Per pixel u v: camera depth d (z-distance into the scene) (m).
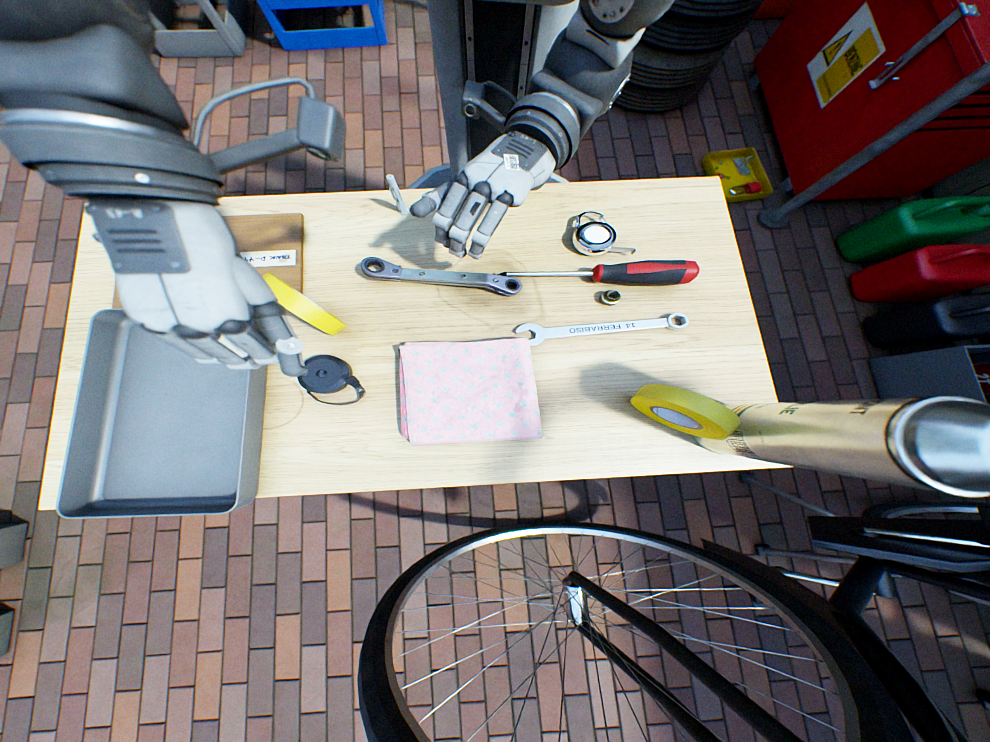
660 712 0.792
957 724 0.791
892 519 0.657
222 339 0.169
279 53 1.154
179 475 0.294
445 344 0.301
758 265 1.015
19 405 0.920
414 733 0.306
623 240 0.342
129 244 0.137
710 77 1.148
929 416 0.150
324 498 0.879
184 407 0.305
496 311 0.327
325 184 1.065
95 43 0.106
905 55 0.735
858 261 1.002
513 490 0.885
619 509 0.878
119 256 0.138
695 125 1.110
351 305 0.327
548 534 0.865
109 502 0.289
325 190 1.060
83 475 0.282
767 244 1.028
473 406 0.294
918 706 0.303
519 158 0.229
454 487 0.886
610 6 0.181
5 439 0.901
